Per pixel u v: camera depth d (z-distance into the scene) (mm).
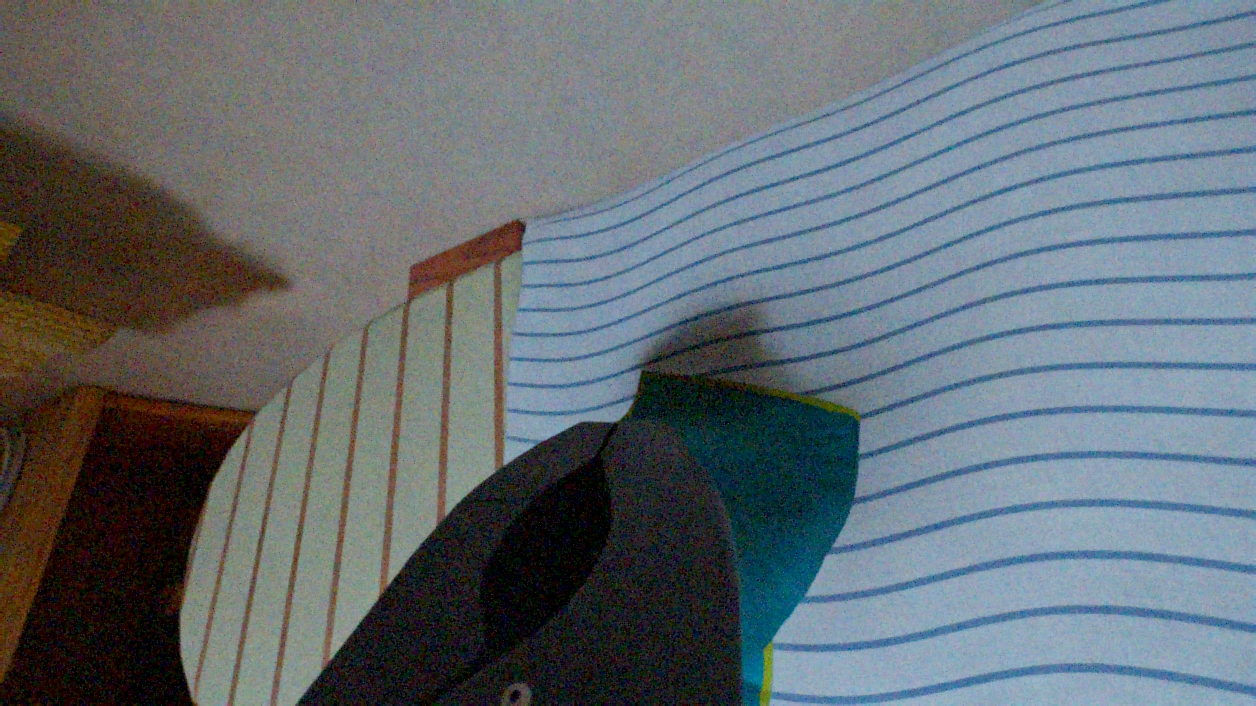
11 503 579
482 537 87
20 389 605
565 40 267
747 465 175
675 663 62
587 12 254
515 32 259
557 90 297
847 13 274
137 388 652
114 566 948
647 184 313
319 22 241
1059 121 214
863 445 206
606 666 62
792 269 247
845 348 222
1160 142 195
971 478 185
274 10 233
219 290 455
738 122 342
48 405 636
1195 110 193
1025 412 185
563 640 66
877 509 196
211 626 356
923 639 176
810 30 281
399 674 64
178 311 481
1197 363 168
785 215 259
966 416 193
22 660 817
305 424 388
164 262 405
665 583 73
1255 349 163
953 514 184
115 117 275
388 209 379
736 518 177
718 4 259
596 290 299
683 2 256
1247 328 165
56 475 569
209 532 396
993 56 235
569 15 254
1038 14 235
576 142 339
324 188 349
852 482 193
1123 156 199
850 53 300
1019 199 211
